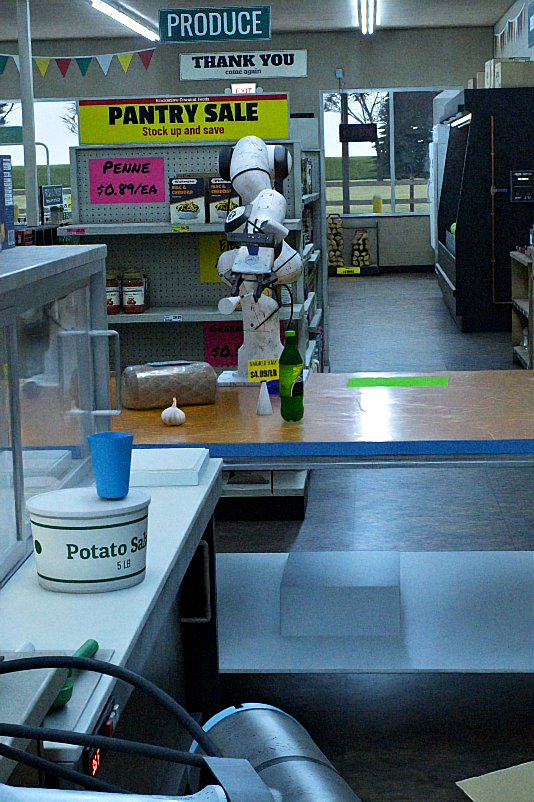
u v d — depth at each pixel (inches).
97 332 144.20
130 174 274.49
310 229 385.64
